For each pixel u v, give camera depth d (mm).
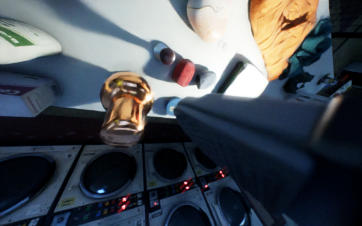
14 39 140
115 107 174
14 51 138
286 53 431
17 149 1010
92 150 1326
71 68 259
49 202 830
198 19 247
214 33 277
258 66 490
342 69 2802
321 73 778
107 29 237
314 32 449
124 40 262
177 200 1246
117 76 217
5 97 173
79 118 1151
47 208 801
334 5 1339
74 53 243
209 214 1250
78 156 1211
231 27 331
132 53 287
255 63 470
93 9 209
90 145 1362
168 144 1964
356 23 1749
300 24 351
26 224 702
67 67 254
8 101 178
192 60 361
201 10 232
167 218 1037
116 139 158
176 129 1922
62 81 269
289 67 537
